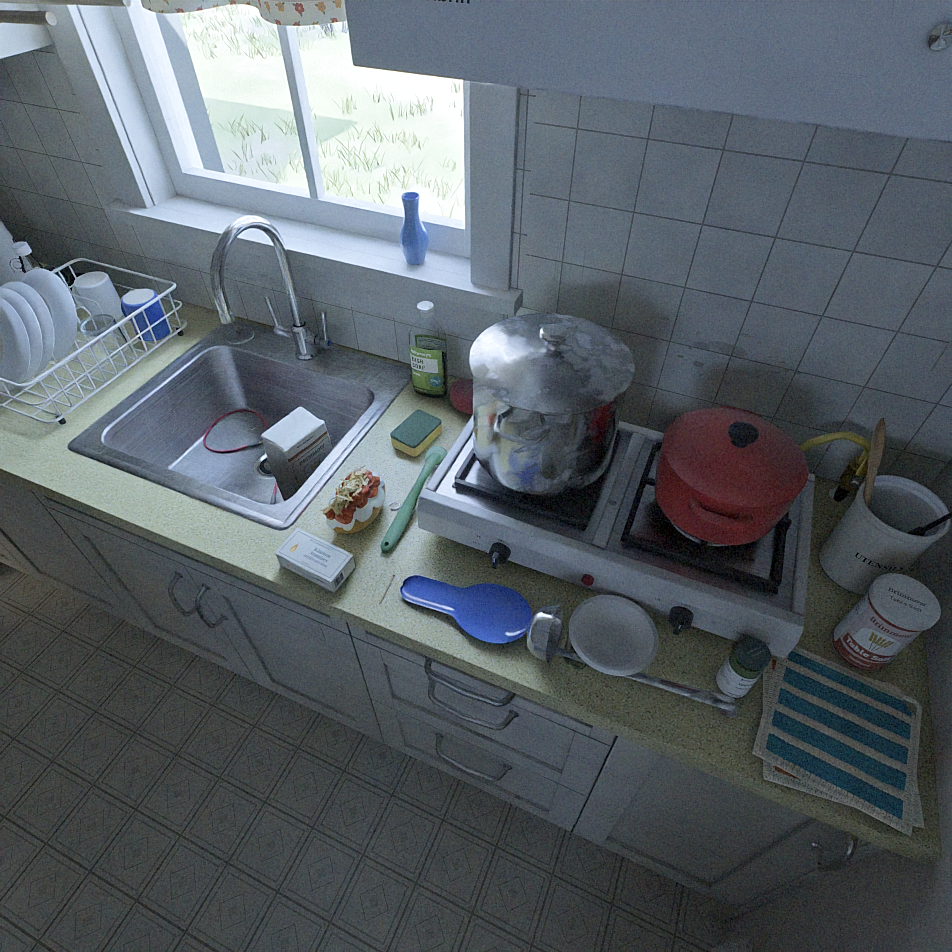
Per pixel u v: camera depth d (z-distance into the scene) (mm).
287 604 1161
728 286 987
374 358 1415
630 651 903
